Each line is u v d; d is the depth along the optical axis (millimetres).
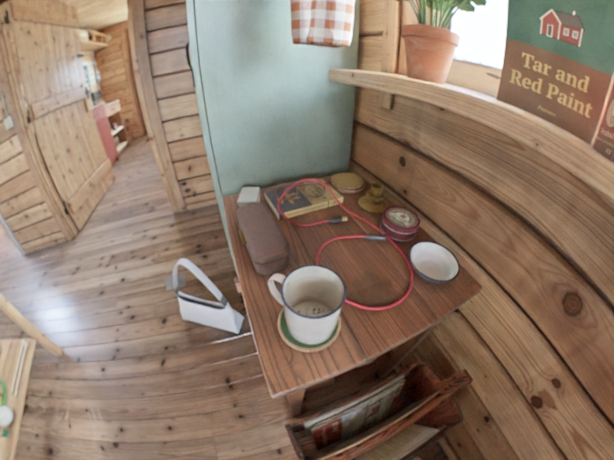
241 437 561
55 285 984
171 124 1241
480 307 389
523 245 285
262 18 434
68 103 1209
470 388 406
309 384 256
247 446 537
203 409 630
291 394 352
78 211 1421
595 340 130
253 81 525
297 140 667
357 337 303
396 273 394
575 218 183
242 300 1026
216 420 603
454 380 368
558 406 160
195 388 691
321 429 425
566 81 125
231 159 631
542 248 248
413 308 333
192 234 1402
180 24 919
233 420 609
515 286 305
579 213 175
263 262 374
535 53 143
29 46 601
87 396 552
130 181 2080
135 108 3235
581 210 171
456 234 437
